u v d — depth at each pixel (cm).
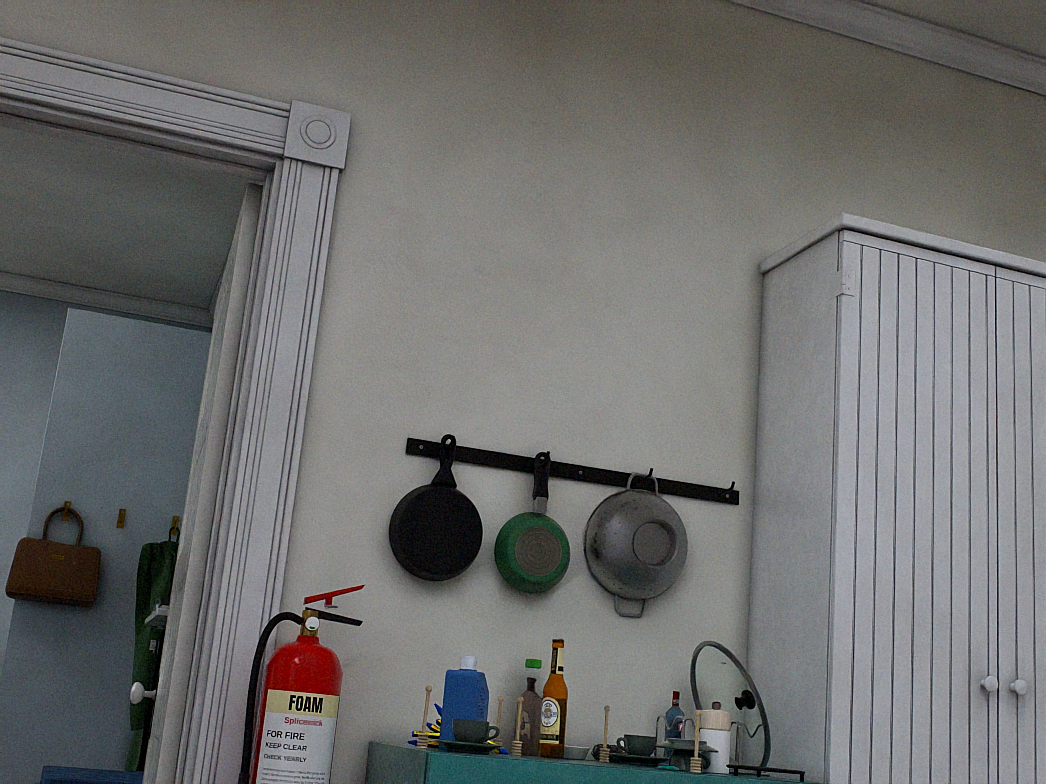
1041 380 279.3
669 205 296.5
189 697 242.2
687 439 285.0
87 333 462.7
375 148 274.4
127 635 445.2
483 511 265.1
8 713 427.1
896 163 322.2
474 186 280.5
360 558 254.3
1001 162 334.4
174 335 473.3
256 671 232.2
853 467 257.8
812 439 267.5
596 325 283.4
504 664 259.7
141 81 258.0
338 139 269.1
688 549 279.2
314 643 235.7
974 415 271.0
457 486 264.4
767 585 275.1
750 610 280.2
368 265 268.2
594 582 270.1
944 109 331.6
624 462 278.5
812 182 312.0
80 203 504.2
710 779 221.4
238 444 250.9
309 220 264.3
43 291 604.6
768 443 285.1
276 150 264.8
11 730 426.2
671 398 285.8
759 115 310.9
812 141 314.7
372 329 265.4
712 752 238.8
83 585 433.3
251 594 244.2
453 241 276.0
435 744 240.0
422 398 265.9
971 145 332.1
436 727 241.2
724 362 292.5
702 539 280.9
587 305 283.7
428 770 205.8
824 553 255.8
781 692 262.3
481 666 257.9
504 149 285.0
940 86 332.8
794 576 265.2
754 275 300.4
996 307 279.5
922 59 332.5
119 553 450.2
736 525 284.5
